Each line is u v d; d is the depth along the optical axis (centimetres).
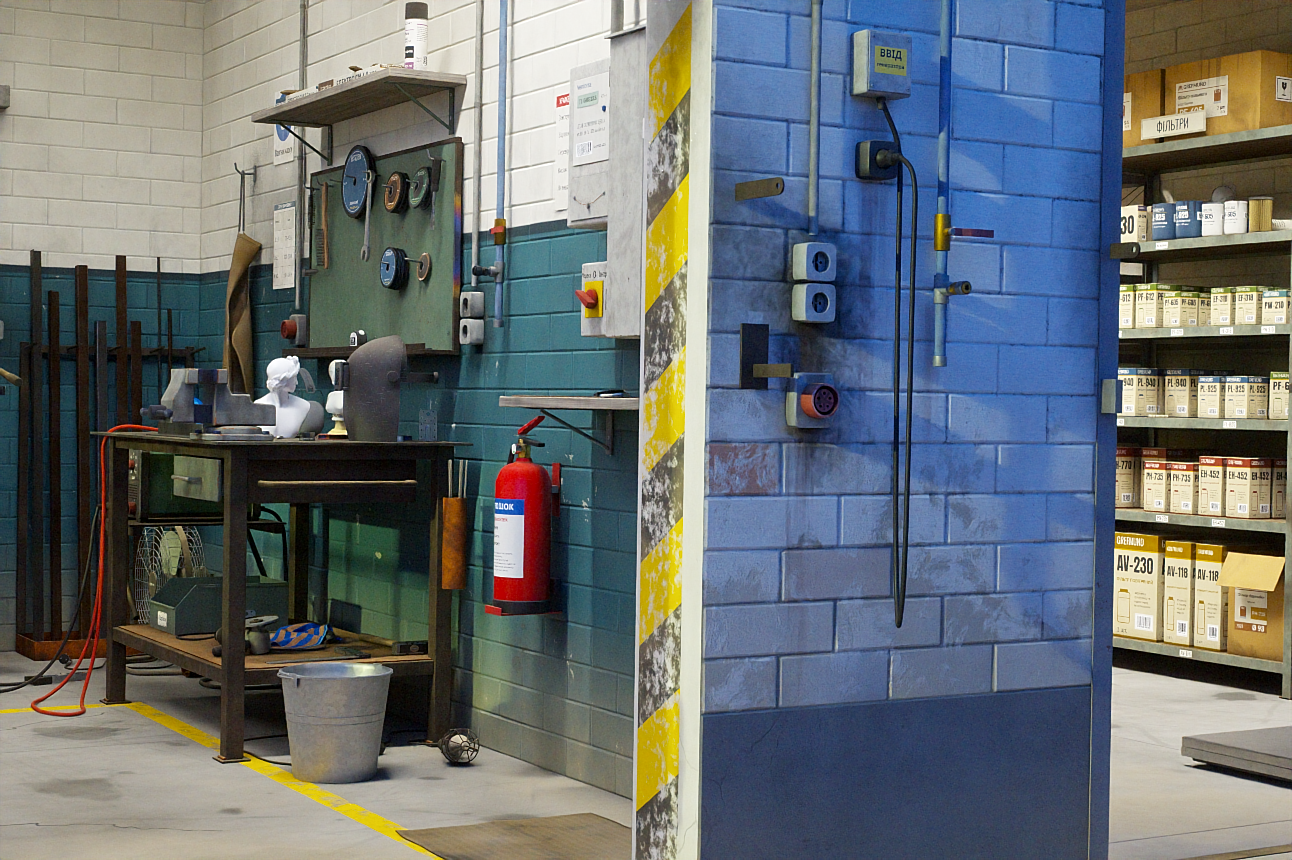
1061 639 412.0
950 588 396.8
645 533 385.9
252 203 733.4
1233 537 771.7
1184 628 728.8
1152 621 742.6
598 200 483.2
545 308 531.8
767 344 373.0
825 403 373.2
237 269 719.3
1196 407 747.8
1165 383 759.1
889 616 389.4
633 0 492.8
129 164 770.8
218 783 502.8
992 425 401.3
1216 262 780.5
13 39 748.2
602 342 504.8
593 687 507.2
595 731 506.0
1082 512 413.8
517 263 546.2
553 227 528.2
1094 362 414.8
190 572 696.5
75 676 674.4
